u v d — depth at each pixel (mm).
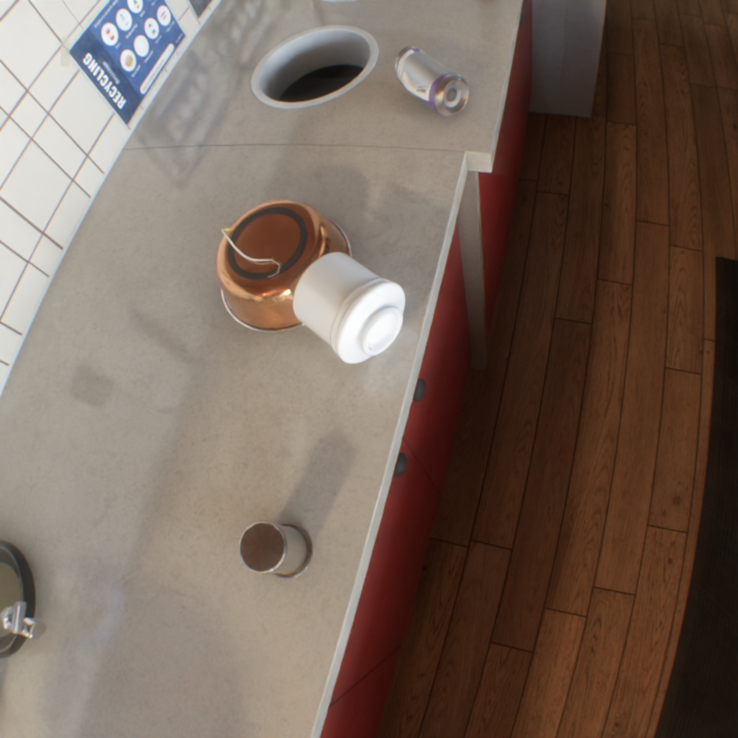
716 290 1378
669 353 1354
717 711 991
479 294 1066
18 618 507
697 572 1132
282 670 501
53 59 696
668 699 1038
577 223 1570
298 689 490
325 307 541
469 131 702
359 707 818
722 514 1163
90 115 803
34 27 643
